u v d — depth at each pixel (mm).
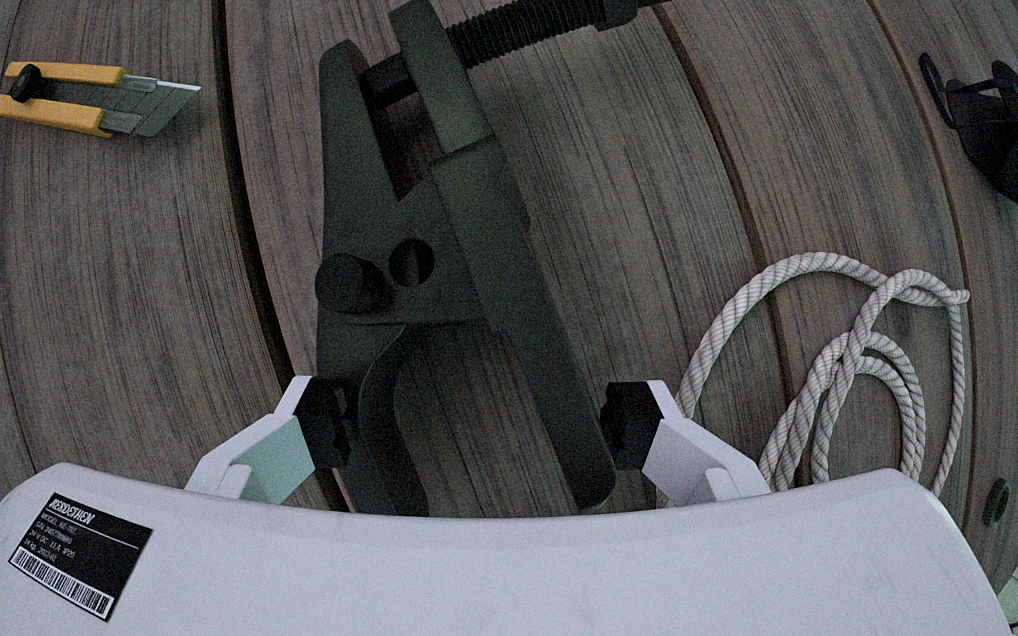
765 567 51
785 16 154
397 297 101
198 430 139
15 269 121
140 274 132
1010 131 164
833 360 153
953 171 169
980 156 169
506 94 144
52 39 111
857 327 150
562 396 88
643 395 101
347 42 114
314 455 94
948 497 187
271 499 83
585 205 149
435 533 57
